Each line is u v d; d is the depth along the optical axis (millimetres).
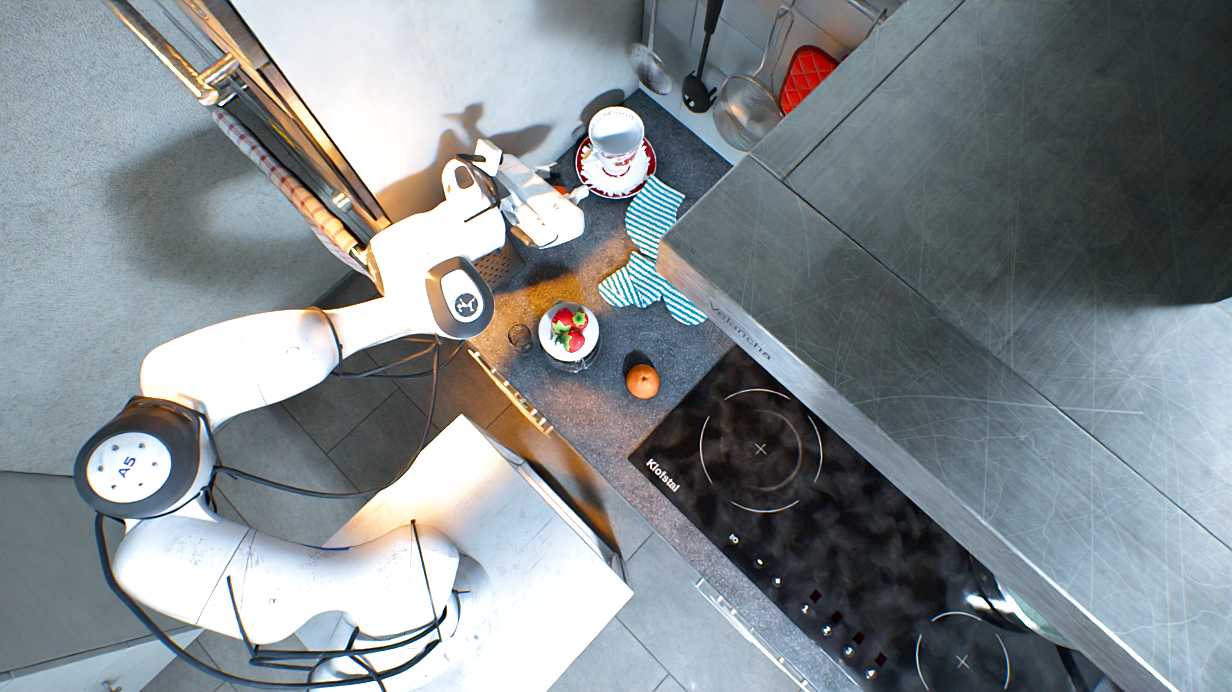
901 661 1013
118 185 1298
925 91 479
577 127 1238
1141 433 409
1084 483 400
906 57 488
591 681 1827
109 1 707
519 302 1181
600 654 1846
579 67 1090
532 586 1109
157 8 1121
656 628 1866
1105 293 436
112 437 624
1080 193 456
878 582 1045
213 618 681
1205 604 381
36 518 1562
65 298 1390
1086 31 495
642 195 1225
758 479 1090
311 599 709
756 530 1067
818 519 1072
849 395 415
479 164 841
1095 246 445
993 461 404
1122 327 429
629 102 1301
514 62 945
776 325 428
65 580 1480
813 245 444
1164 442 408
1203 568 387
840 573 1049
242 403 738
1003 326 429
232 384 719
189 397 700
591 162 1168
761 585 1043
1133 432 409
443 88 868
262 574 698
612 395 1134
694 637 1860
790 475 1092
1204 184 459
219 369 712
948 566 1052
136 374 1716
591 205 1237
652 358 1153
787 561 1053
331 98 736
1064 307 433
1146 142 468
